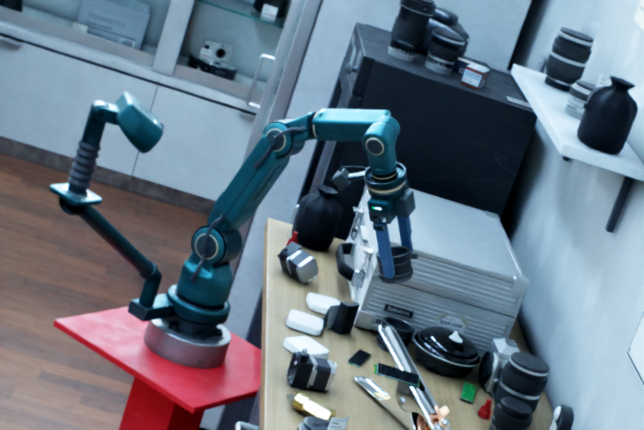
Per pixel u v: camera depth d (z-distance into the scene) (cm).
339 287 313.2
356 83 339.9
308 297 298.7
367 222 314.3
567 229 317.1
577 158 272.8
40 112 567.7
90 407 413.7
